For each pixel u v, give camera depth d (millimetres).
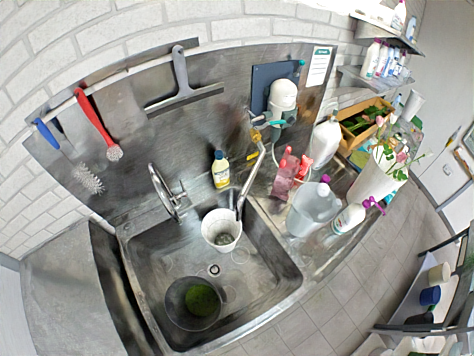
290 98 564
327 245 670
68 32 184
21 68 150
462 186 996
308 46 547
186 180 791
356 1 412
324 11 434
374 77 680
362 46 685
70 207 512
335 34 550
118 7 213
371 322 979
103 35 245
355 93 1054
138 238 742
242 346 1030
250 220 909
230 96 579
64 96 277
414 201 1669
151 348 418
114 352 290
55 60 208
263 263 1002
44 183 381
